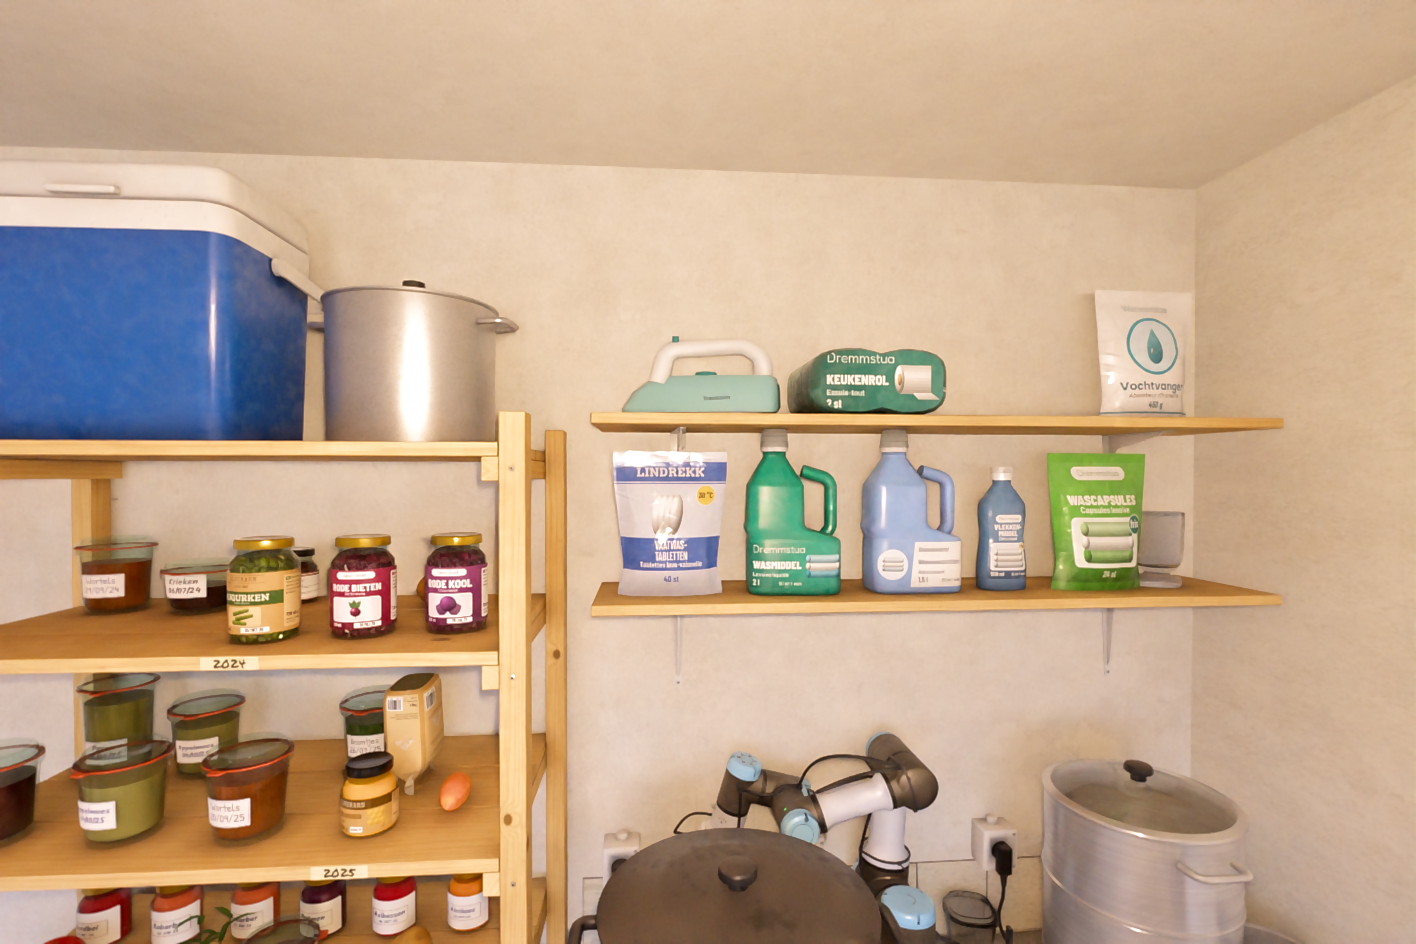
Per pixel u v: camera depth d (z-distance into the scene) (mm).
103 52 936
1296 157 1167
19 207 884
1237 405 1288
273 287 1030
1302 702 1157
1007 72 985
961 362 1350
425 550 1271
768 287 1318
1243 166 1273
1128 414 1232
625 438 1299
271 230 1027
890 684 1346
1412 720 988
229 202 927
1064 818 1005
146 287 901
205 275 908
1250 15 859
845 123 1131
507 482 850
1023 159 1259
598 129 1152
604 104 1073
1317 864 1129
